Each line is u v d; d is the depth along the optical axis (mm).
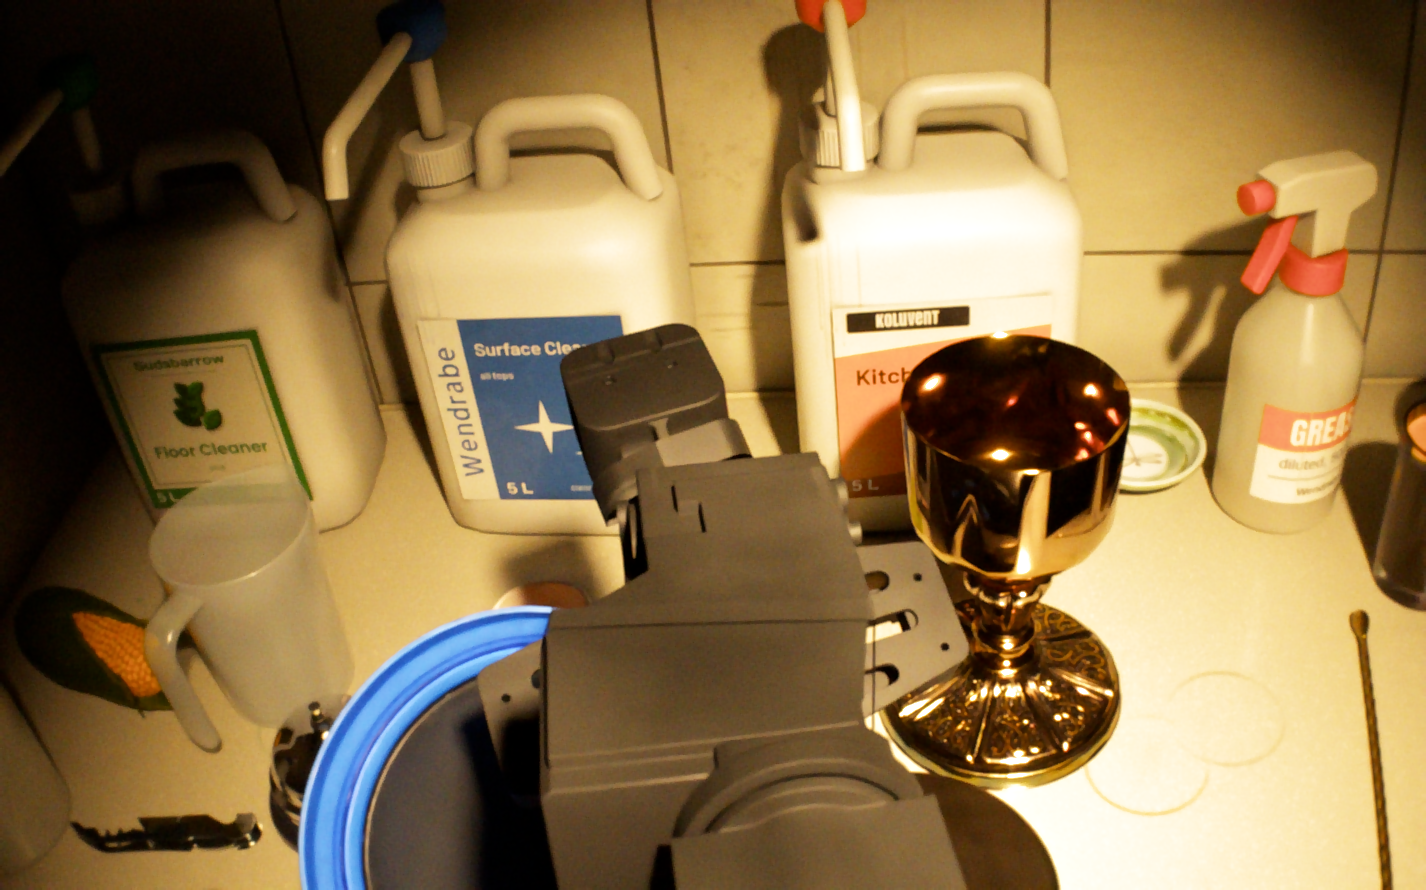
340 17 837
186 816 706
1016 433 693
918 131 855
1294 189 684
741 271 932
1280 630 753
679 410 408
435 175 774
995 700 704
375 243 943
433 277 773
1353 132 817
